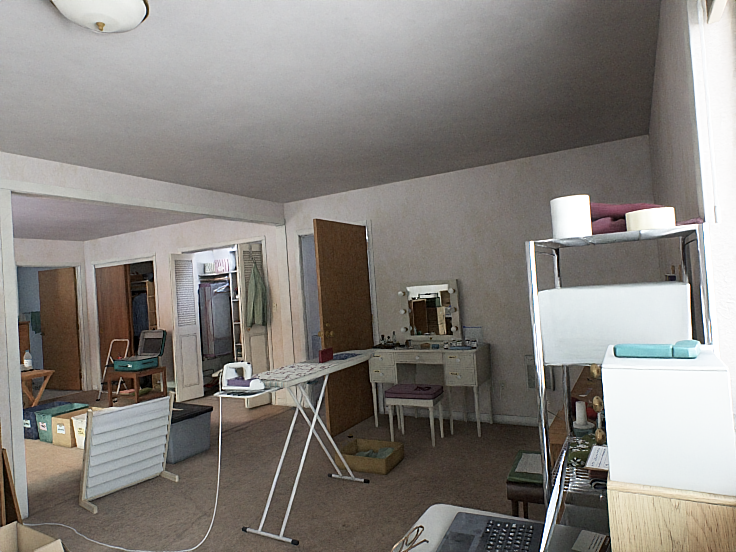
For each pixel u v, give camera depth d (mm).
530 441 3918
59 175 3482
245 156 3664
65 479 3787
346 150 3691
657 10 1986
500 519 1210
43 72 2148
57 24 1792
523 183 4316
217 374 6758
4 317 3118
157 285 6889
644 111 3258
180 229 6626
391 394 4071
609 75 2615
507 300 4405
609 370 873
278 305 5771
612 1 1896
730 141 1137
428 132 3389
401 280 4943
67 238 7349
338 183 4827
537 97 2865
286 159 3825
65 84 2278
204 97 2535
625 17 2023
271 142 3368
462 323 4624
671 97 1814
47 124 2756
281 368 3056
